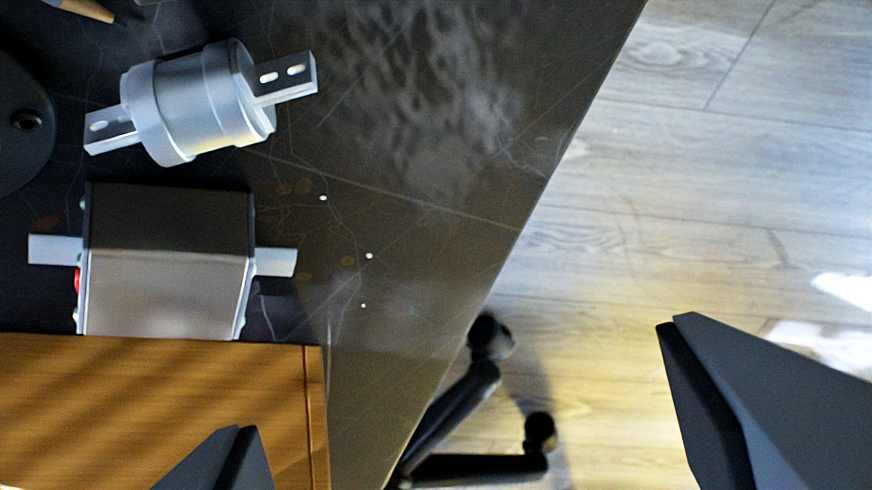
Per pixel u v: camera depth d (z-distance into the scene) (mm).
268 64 362
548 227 1674
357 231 442
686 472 2267
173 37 364
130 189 407
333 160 412
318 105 392
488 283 474
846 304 1897
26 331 465
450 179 425
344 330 488
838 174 1655
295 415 472
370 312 480
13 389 451
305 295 467
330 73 382
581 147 1557
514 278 1754
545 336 1877
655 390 2033
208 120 352
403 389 526
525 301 1801
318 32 369
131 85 354
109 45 364
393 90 390
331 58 377
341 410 533
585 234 1694
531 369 1944
